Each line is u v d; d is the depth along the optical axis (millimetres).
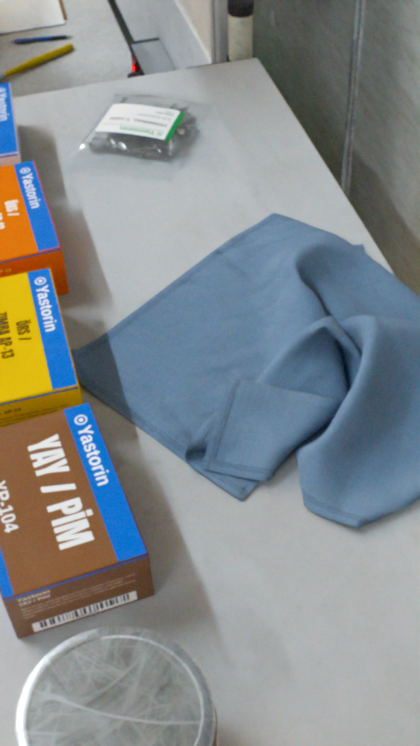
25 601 559
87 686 477
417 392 711
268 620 593
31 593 556
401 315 767
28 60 1989
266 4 1558
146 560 574
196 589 609
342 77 1302
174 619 595
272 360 713
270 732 544
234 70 1041
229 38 1052
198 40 1265
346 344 706
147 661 486
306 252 784
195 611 599
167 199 884
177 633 588
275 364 705
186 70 1043
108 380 731
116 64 2000
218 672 570
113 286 805
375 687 561
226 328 766
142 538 578
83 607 586
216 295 792
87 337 765
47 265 772
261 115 978
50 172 918
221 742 540
